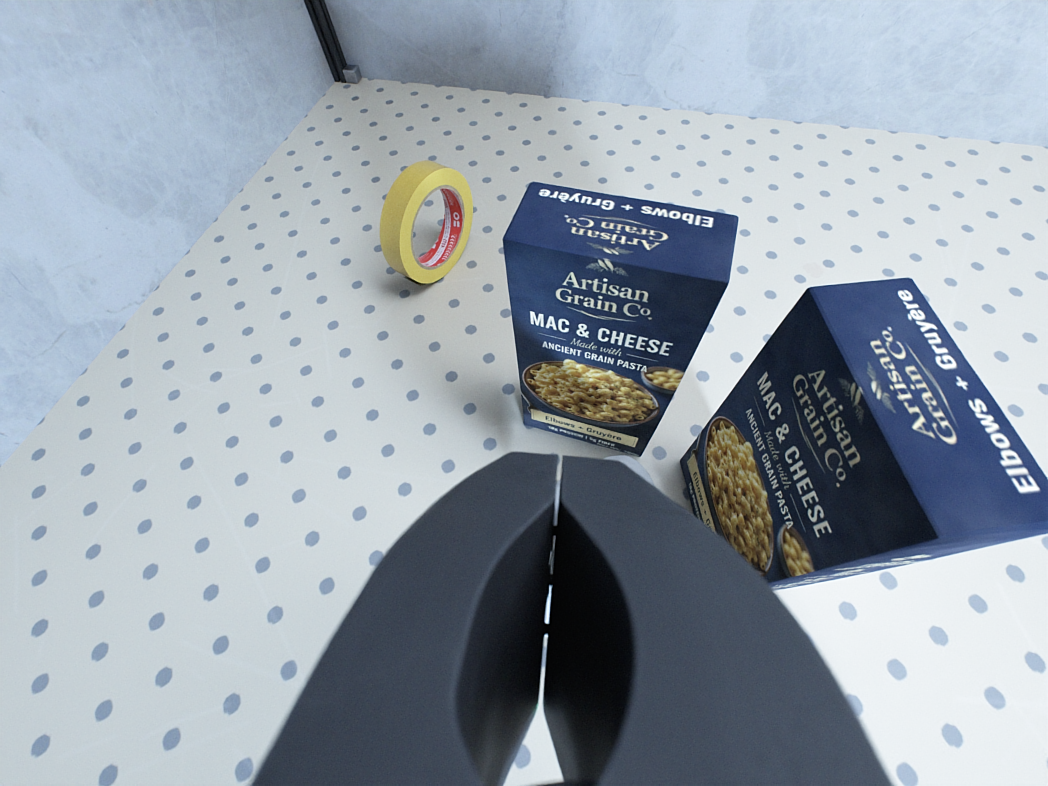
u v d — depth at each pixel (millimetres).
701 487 321
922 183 512
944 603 309
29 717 303
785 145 558
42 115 373
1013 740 272
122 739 295
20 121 361
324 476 377
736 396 254
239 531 358
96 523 367
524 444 382
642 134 584
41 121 373
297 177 577
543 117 614
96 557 354
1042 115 509
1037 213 481
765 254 472
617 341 243
